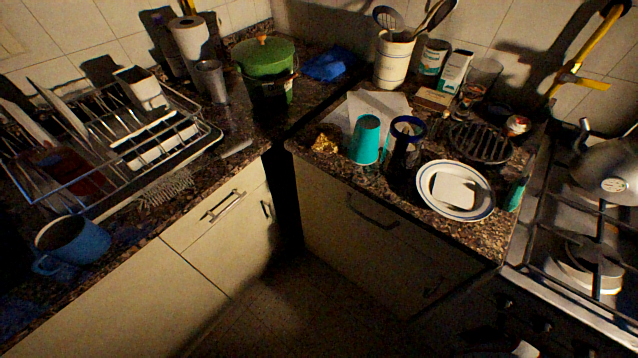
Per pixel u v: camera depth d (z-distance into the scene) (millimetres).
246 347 1170
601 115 737
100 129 797
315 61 1032
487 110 837
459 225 566
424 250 692
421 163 685
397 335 1201
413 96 887
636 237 590
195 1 952
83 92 821
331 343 1181
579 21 651
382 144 729
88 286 517
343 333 1206
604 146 606
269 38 794
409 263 788
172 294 783
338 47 1084
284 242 1377
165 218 599
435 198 599
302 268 1406
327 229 1021
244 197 843
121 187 612
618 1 593
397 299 1036
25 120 550
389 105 850
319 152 711
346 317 1250
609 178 578
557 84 717
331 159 694
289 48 768
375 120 631
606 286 516
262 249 1145
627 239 585
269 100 826
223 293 1048
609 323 478
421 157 700
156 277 692
